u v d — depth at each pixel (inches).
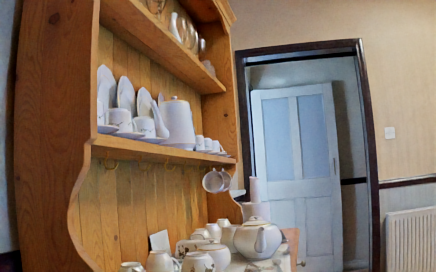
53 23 23.82
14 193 24.49
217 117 72.88
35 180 22.93
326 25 109.42
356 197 149.34
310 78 158.90
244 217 65.39
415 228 92.54
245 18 115.99
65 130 22.61
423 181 97.35
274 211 153.70
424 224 91.68
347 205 149.99
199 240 45.75
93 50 22.90
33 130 23.33
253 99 159.90
